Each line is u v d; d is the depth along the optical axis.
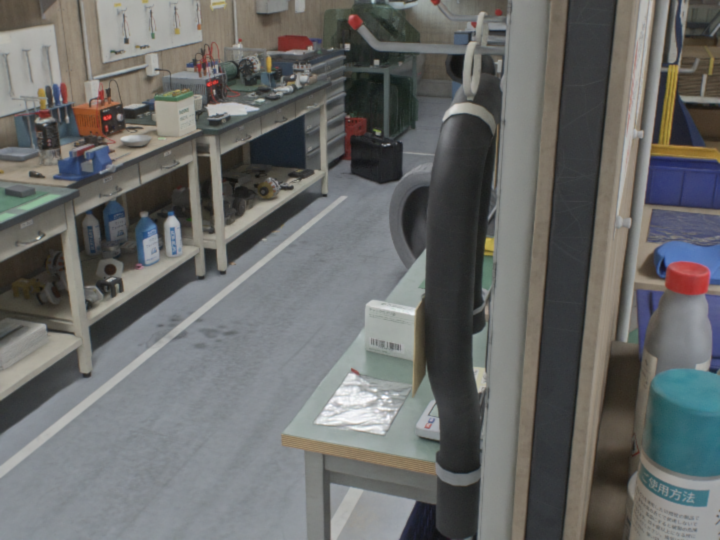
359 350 2.228
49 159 3.819
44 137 3.782
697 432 0.579
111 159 3.880
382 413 1.933
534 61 0.449
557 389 0.494
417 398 1.997
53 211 3.384
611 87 0.428
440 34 9.991
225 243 4.845
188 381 3.713
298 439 1.847
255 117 4.952
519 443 0.516
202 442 3.266
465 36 2.906
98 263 4.498
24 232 3.237
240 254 5.194
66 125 4.361
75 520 2.833
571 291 0.471
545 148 0.449
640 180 1.310
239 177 5.909
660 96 2.907
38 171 3.737
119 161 3.902
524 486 0.525
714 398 0.588
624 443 0.957
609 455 0.935
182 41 5.461
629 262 1.360
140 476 3.062
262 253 5.210
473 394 0.651
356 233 5.558
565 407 0.496
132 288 4.177
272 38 6.760
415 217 4.910
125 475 3.068
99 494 2.964
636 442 0.854
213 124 4.646
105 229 4.707
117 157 3.958
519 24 0.445
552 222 0.462
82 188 3.671
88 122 4.325
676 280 0.809
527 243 0.485
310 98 5.805
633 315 1.634
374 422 1.897
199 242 4.723
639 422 0.845
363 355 2.202
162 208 5.405
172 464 3.130
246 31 6.320
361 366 2.145
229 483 3.021
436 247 0.566
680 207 1.921
